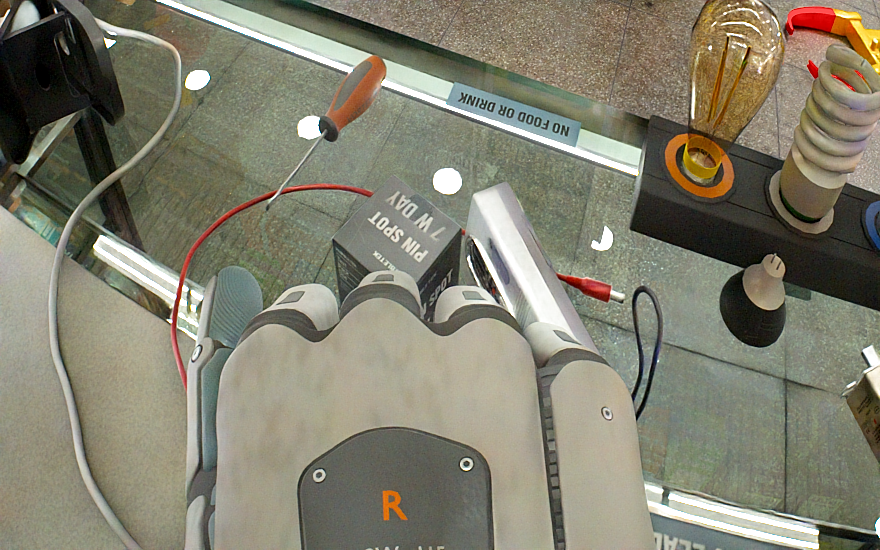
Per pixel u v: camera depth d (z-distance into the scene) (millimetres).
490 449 94
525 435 98
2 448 238
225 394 96
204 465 105
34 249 320
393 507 82
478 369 106
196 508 95
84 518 235
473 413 100
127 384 289
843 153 396
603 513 89
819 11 2617
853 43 2602
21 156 376
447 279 368
